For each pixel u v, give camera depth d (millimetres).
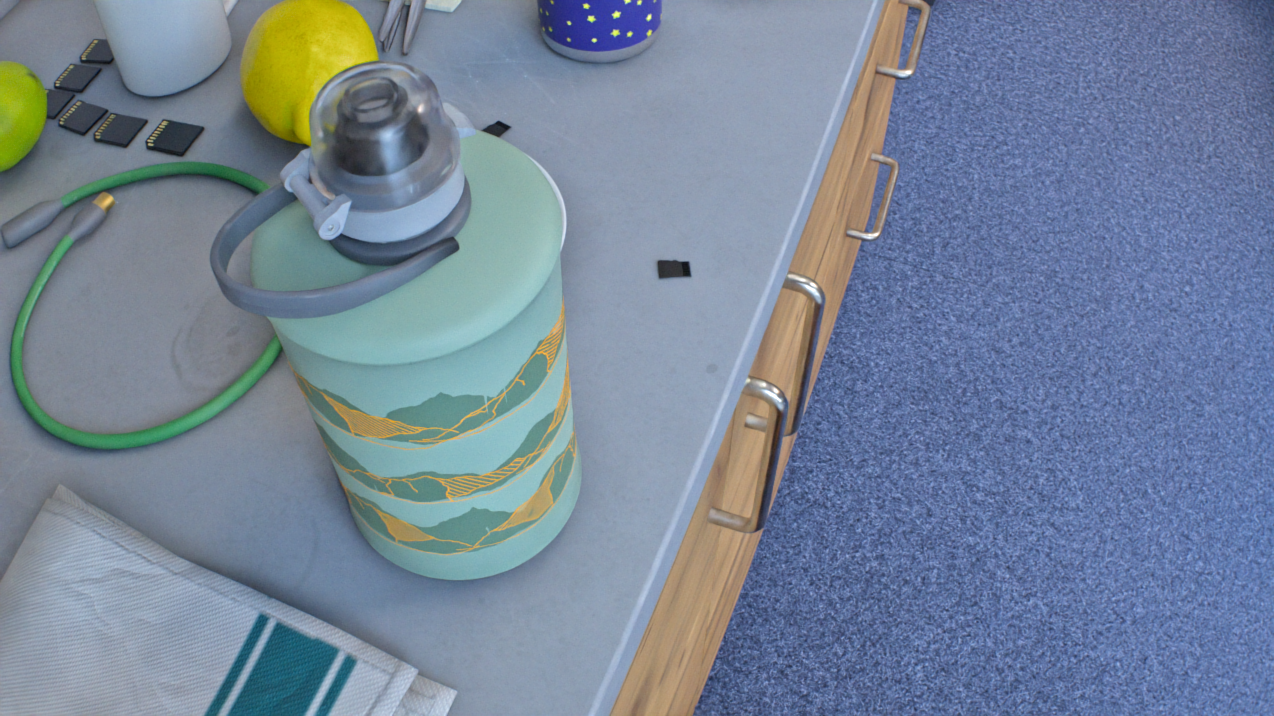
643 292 507
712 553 847
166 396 477
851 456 1516
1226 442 1495
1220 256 1733
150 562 410
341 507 441
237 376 483
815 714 1286
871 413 1559
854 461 1511
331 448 365
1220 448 1489
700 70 606
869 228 1781
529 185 330
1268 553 1365
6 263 534
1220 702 1228
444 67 614
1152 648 1299
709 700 1305
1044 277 1709
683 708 1045
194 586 405
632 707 674
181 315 507
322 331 300
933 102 1978
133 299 514
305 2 542
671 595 686
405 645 403
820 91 593
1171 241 1756
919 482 1486
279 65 524
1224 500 1432
